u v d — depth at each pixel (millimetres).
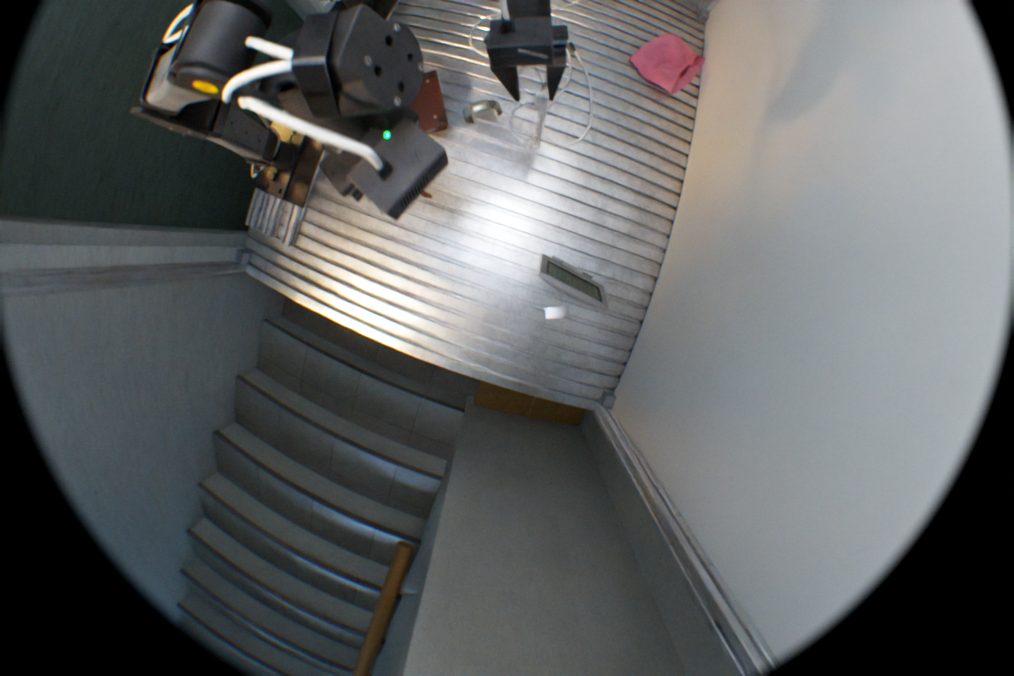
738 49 507
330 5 1028
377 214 664
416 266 659
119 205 451
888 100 157
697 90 679
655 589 409
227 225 954
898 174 149
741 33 497
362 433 1203
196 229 790
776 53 377
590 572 501
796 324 256
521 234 673
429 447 1238
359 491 1053
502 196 665
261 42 137
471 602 369
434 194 665
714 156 553
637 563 530
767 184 376
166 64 161
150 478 442
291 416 1070
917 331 100
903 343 112
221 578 485
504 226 674
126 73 359
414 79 198
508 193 673
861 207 198
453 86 689
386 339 650
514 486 847
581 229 662
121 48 311
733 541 176
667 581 401
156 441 536
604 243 662
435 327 652
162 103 176
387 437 1239
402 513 1041
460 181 666
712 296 443
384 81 175
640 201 665
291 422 1068
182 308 741
